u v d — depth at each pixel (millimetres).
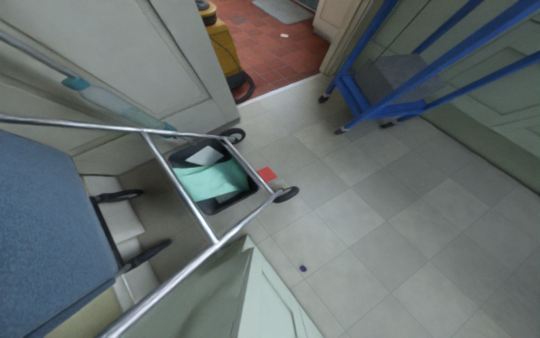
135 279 451
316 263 531
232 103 615
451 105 670
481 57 497
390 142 732
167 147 640
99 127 246
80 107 328
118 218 507
